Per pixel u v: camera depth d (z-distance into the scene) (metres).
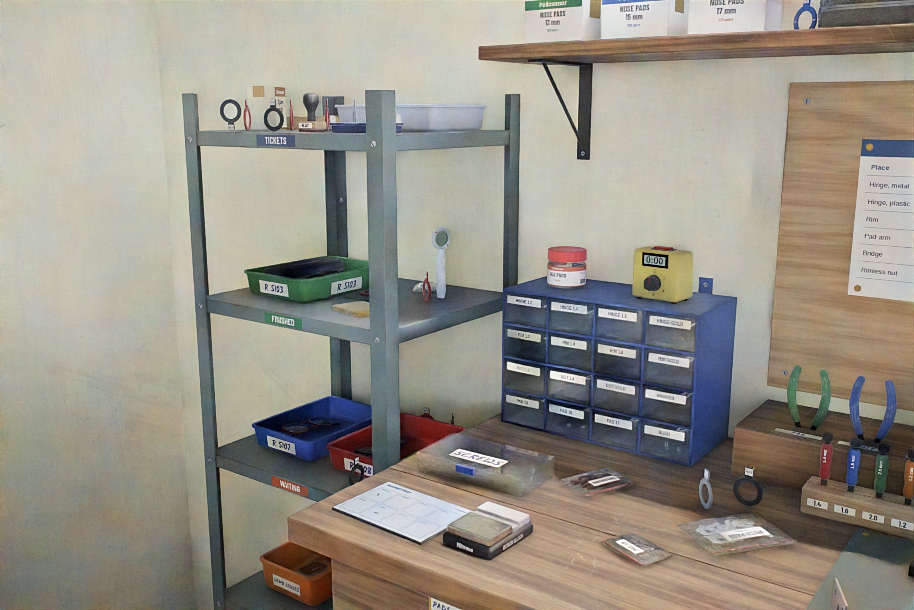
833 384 1.262
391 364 1.304
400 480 1.217
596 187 1.444
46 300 1.899
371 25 1.662
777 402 1.317
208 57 1.943
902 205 1.170
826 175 1.220
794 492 1.179
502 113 1.526
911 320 1.188
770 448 1.192
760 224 1.298
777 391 1.325
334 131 1.334
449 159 1.608
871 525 1.071
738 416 1.368
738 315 1.341
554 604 0.911
